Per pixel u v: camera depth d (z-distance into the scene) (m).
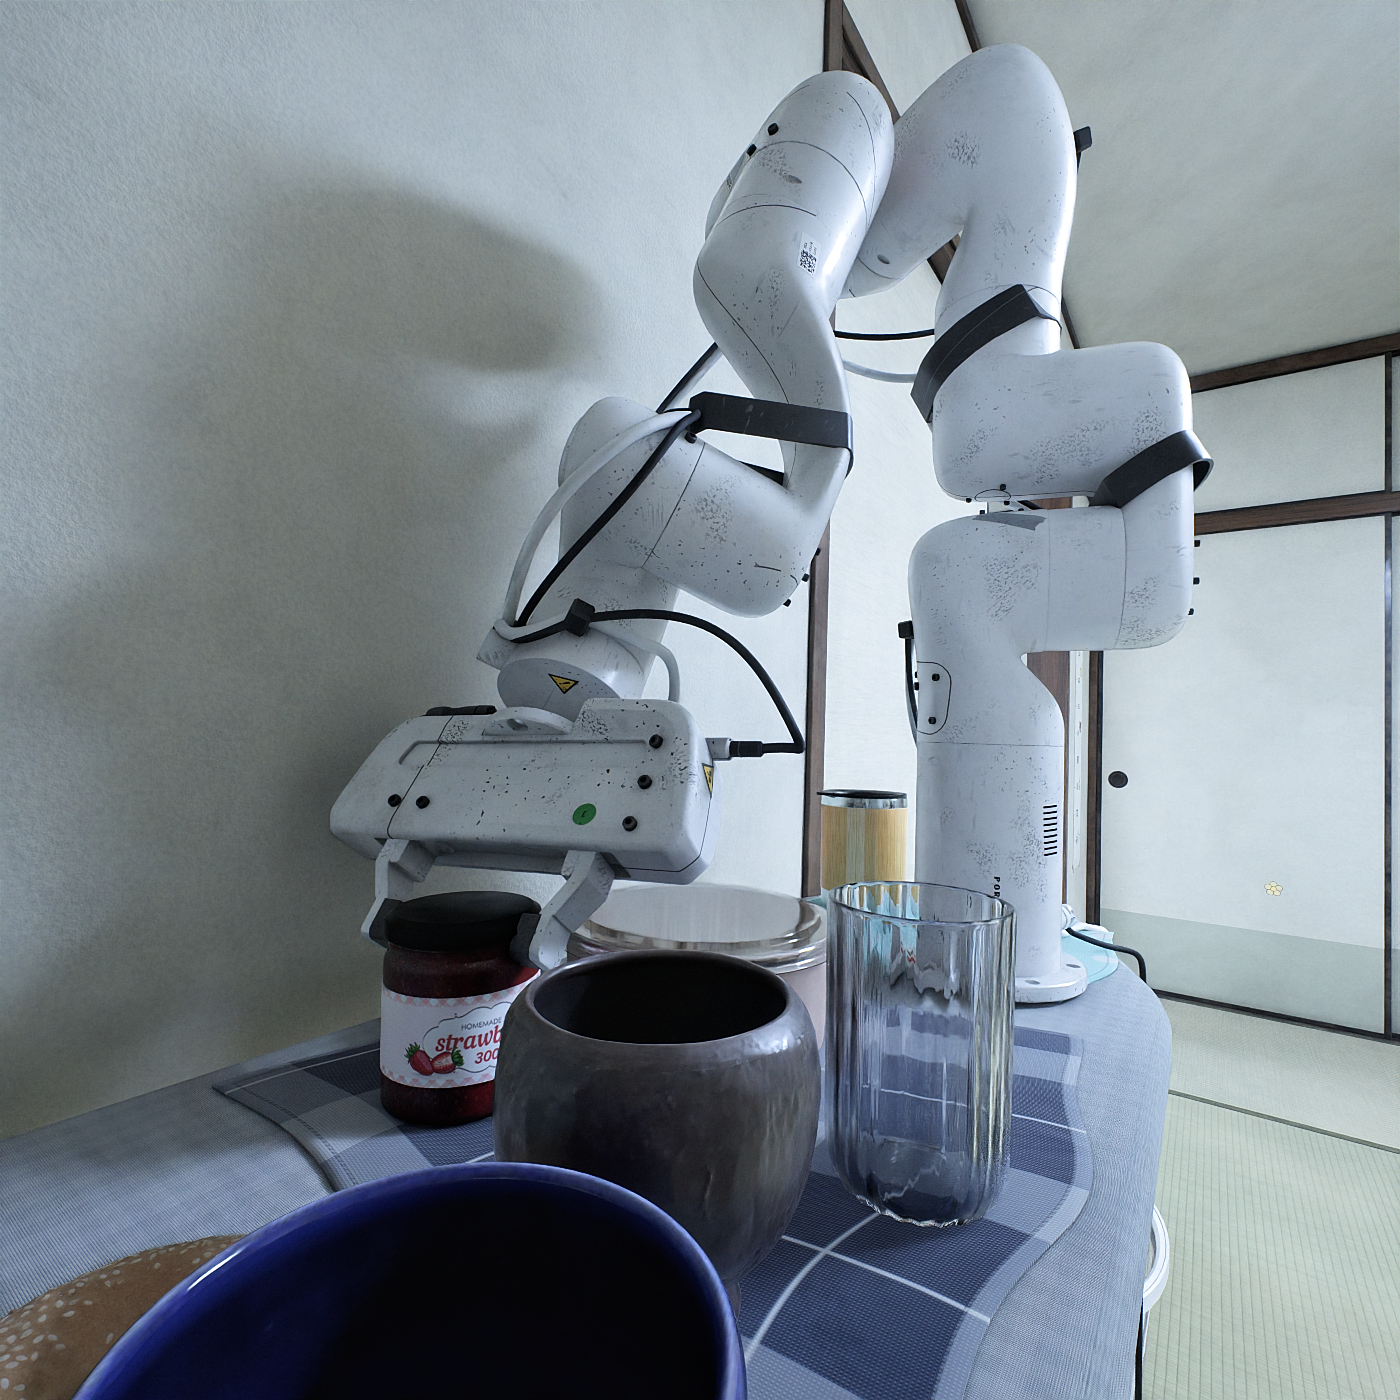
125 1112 0.290
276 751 0.388
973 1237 0.230
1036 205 0.471
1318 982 2.520
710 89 0.716
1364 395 2.518
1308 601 2.581
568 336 0.561
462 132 0.481
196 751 0.357
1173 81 1.559
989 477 0.491
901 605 1.262
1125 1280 0.219
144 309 0.339
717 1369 0.098
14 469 0.302
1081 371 0.454
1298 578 2.600
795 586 0.387
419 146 0.455
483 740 0.365
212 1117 0.289
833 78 0.417
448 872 0.476
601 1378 0.130
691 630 0.696
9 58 0.300
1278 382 2.657
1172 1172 1.624
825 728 1.017
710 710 0.723
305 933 0.401
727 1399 0.091
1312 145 1.713
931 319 1.385
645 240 0.636
